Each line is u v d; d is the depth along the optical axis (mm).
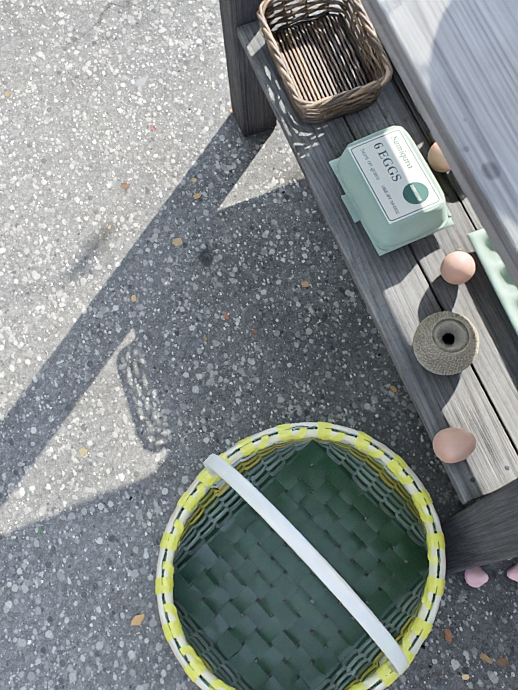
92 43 1589
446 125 517
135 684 1203
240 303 1397
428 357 989
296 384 1344
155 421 1333
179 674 1205
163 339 1380
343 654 1203
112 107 1539
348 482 1286
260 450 1144
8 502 1299
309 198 1460
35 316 1404
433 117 530
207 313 1393
